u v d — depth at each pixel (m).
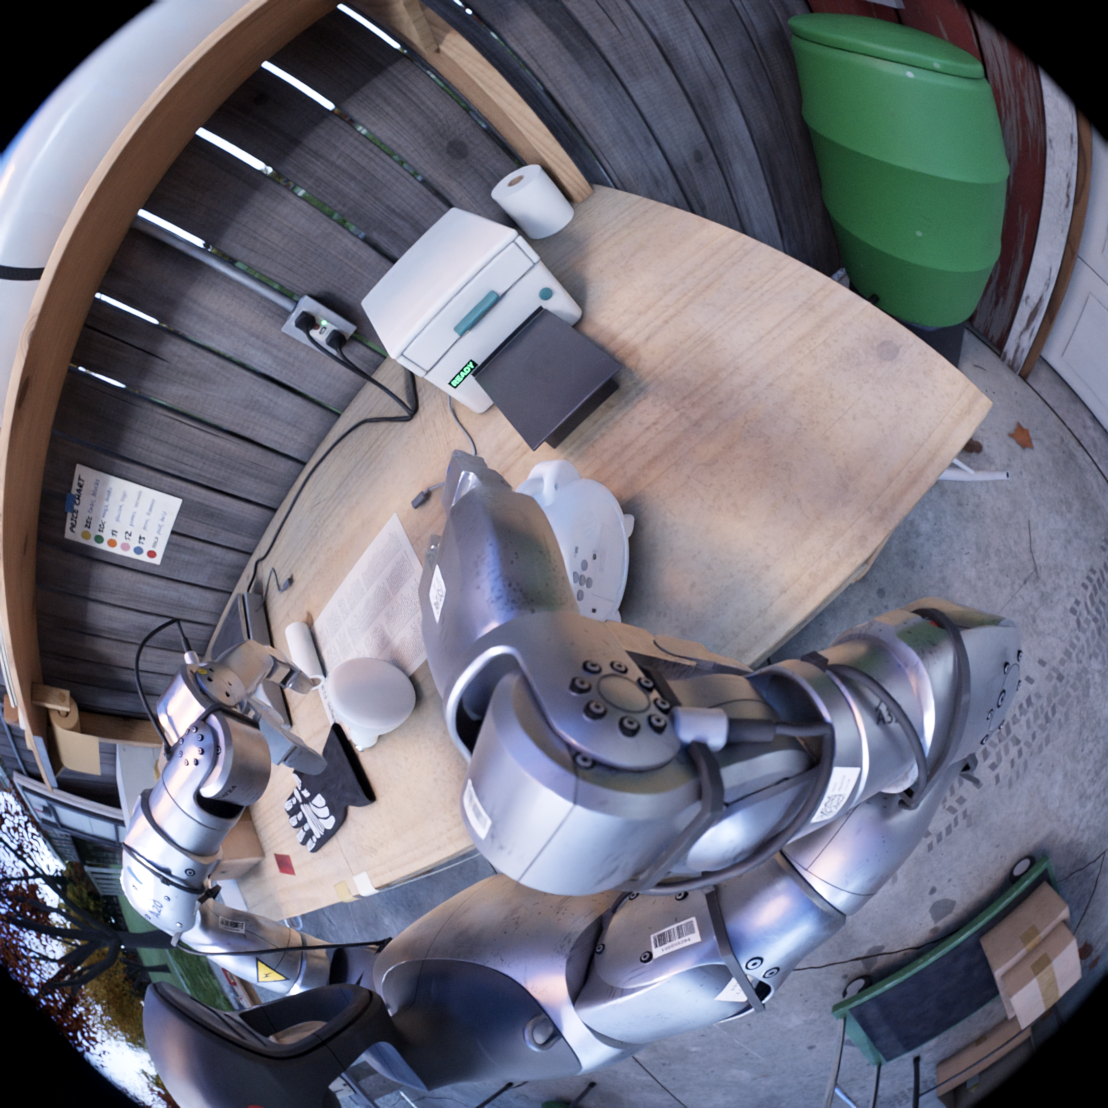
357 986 0.134
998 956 0.284
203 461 0.664
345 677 0.478
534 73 0.414
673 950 0.129
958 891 0.612
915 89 0.193
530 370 0.461
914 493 0.296
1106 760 0.397
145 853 0.141
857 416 0.333
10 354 0.145
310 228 0.485
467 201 0.584
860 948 0.715
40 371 0.214
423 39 0.243
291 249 0.494
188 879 0.155
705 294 0.438
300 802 0.597
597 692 0.100
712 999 0.118
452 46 0.279
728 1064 0.711
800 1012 0.706
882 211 0.518
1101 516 0.570
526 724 0.092
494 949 0.175
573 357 0.435
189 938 0.143
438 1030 0.128
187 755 0.178
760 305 0.401
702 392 0.418
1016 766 0.641
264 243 0.458
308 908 0.577
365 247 0.564
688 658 0.173
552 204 0.550
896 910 0.708
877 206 0.517
